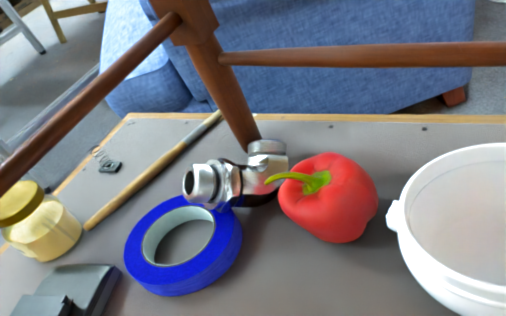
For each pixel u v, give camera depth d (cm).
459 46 31.4
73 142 168.7
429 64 32.9
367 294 35.2
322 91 99.4
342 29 90.6
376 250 37.9
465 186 32.6
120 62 35.3
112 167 60.7
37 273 50.0
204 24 41.9
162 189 54.3
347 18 89.3
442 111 114.5
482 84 117.3
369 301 34.7
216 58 44.3
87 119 180.0
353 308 34.7
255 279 39.7
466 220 32.8
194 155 57.5
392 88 103.2
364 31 92.1
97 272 43.9
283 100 98.8
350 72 97.7
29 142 29.4
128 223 51.5
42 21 334.1
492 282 29.4
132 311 41.5
